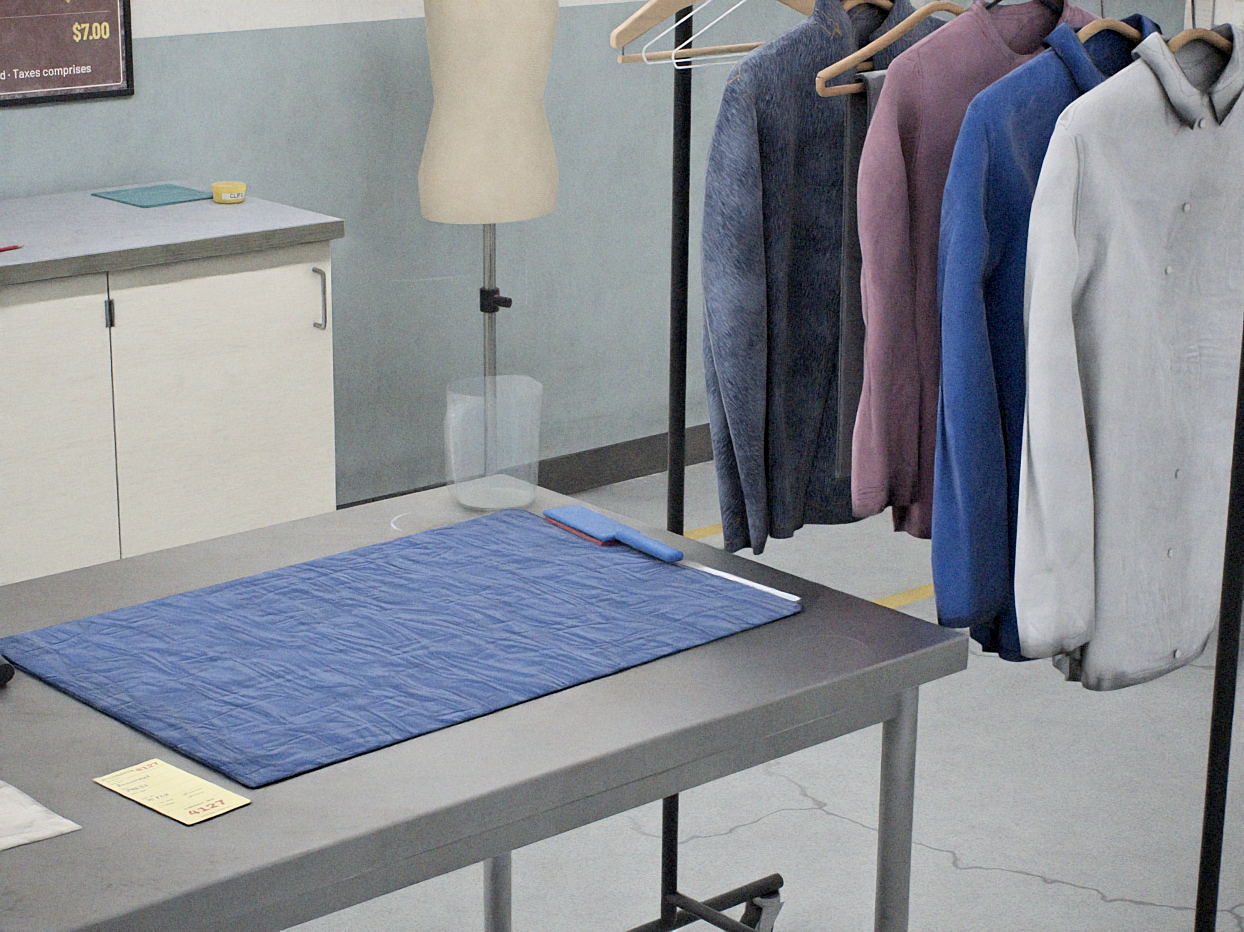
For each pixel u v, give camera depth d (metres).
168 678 2.494
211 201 5.021
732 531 3.171
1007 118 2.748
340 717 2.400
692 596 2.752
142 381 4.658
